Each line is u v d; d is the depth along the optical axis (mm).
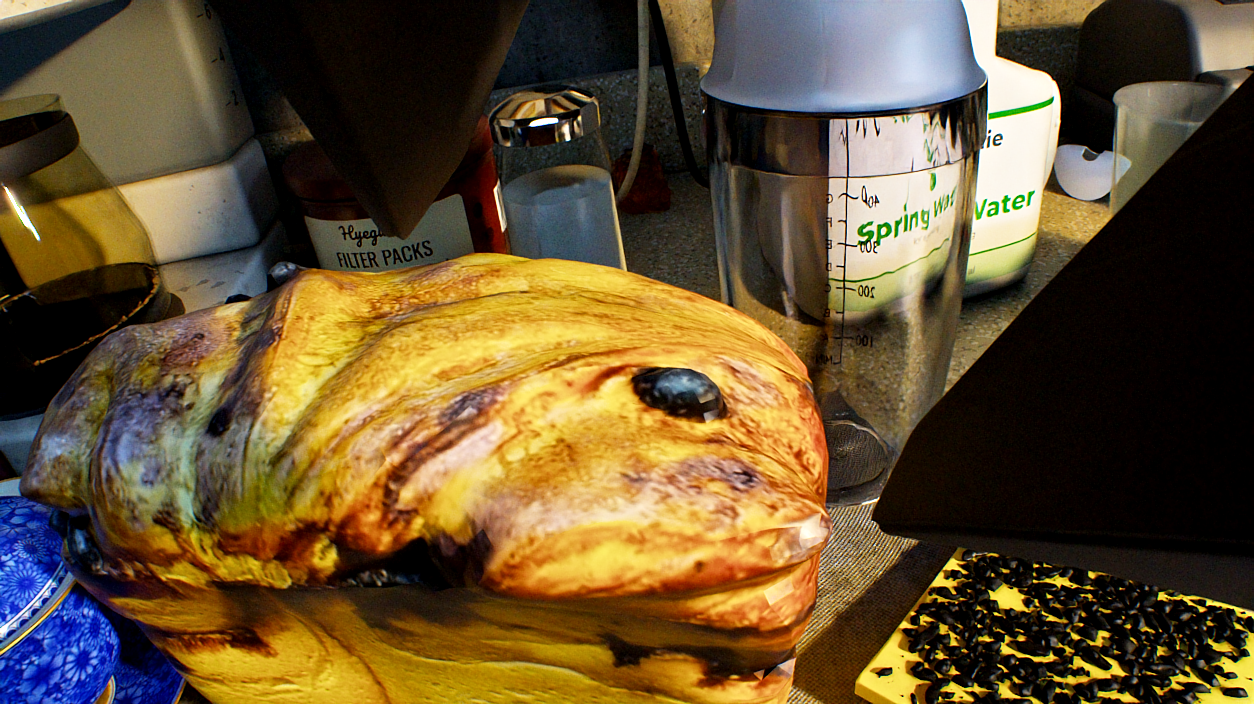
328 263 501
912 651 241
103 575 191
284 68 51
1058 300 70
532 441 160
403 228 79
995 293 438
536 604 161
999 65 362
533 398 164
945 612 251
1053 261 461
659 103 611
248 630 208
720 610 155
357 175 65
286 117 601
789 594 158
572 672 192
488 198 512
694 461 155
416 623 189
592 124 381
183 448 173
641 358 174
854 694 246
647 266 513
